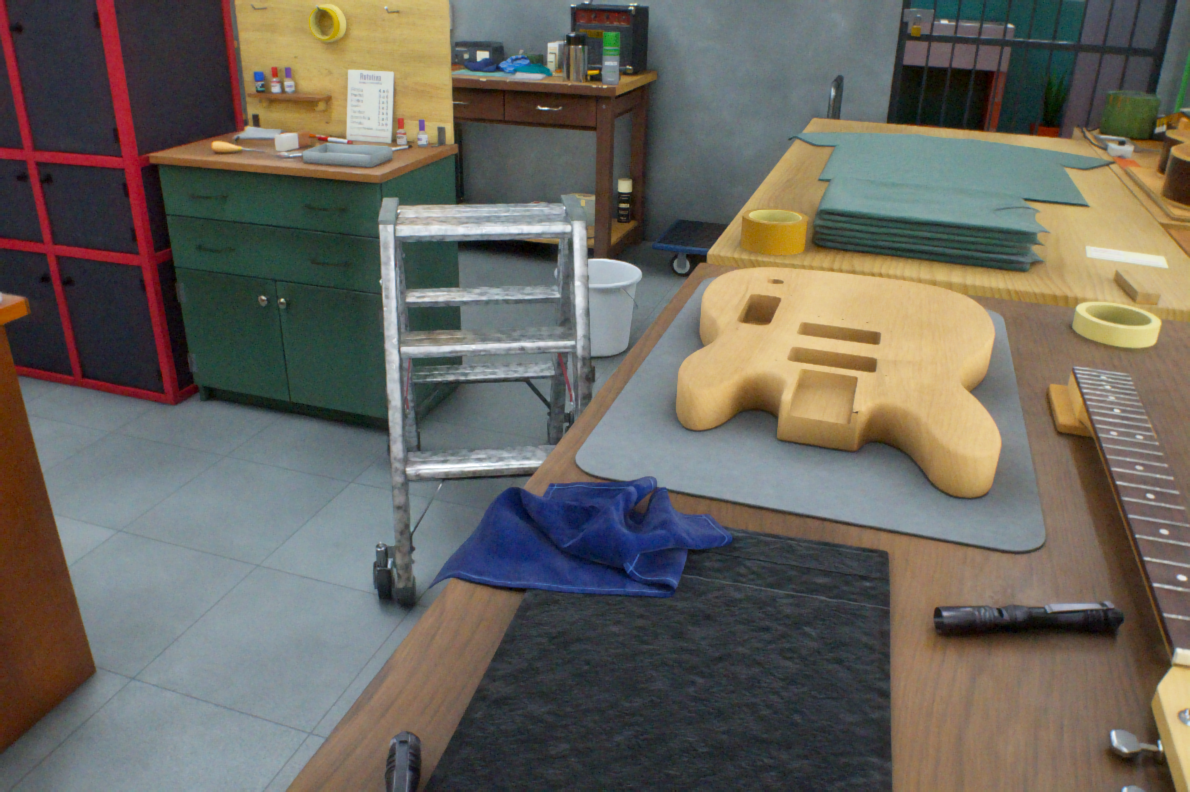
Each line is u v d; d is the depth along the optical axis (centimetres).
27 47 250.3
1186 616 59.7
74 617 171.6
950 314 107.9
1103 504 79.4
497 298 219.5
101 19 238.3
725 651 61.2
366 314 253.6
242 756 161.1
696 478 81.7
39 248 277.4
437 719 55.7
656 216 452.4
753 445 87.4
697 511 77.4
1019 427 91.9
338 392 267.5
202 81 275.6
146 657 183.1
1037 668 60.6
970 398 87.1
